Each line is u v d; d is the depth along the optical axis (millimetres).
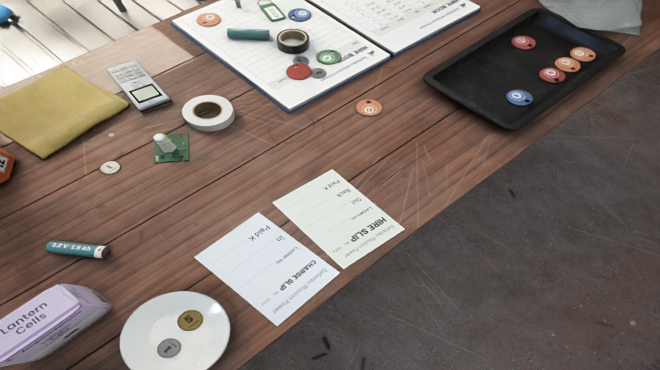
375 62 660
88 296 443
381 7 724
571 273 1409
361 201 548
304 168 572
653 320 1342
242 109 621
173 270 498
